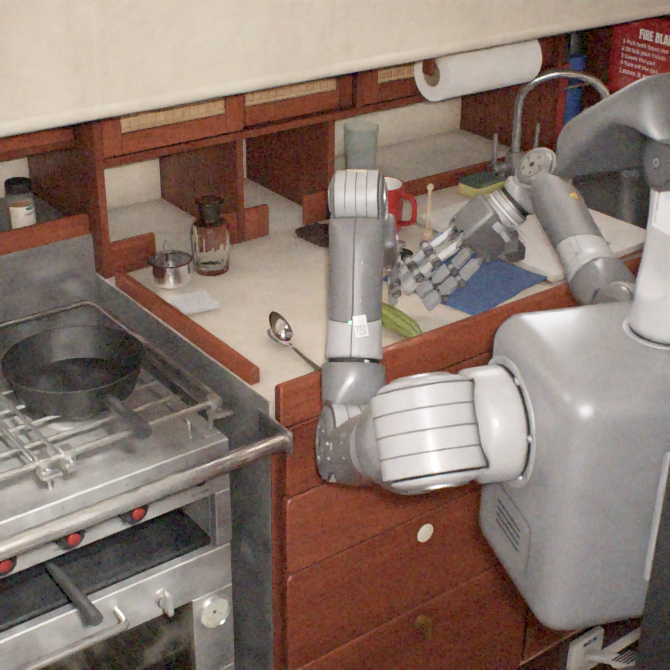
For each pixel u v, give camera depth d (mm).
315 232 2098
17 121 1421
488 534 1202
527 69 2112
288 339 1719
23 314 1916
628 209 2532
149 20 1456
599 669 2413
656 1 2061
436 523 1906
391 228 1544
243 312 1841
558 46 2402
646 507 1051
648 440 1016
